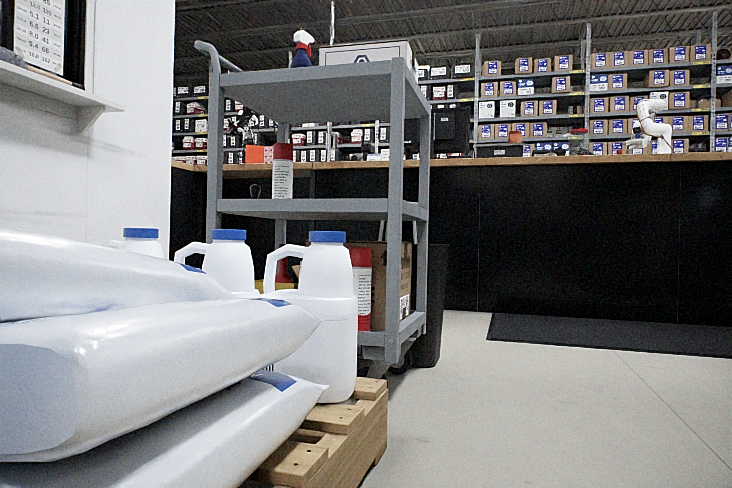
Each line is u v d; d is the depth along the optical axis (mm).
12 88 1924
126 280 563
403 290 1507
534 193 3028
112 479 385
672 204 2816
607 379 1599
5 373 358
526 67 5421
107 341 365
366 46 1471
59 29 2177
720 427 1190
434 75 5724
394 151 1216
